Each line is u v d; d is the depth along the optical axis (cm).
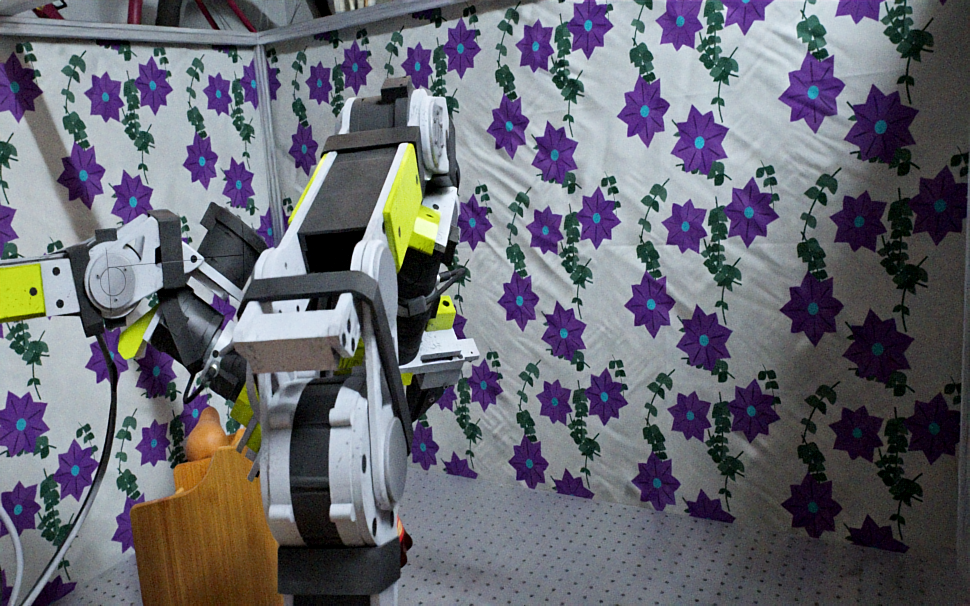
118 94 129.5
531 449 138.8
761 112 108.8
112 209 128.9
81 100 123.7
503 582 112.7
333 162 54.8
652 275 121.3
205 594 110.6
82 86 123.8
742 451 118.4
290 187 159.3
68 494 122.8
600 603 105.3
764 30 106.8
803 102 105.7
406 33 137.9
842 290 107.1
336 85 148.4
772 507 117.4
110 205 128.5
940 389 102.8
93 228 125.9
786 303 111.3
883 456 107.9
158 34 134.5
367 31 142.3
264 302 42.5
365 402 43.2
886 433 107.2
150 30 132.7
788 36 105.3
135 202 132.7
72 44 122.2
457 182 73.3
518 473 141.2
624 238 122.7
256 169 157.4
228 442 125.1
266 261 44.8
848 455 110.4
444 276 71.3
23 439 116.4
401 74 140.0
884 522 109.3
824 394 110.7
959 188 97.9
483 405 142.8
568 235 127.8
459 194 137.7
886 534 109.5
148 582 110.4
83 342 124.7
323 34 147.9
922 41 97.3
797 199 108.2
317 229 47.8
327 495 42.2
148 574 110.2
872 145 102.2
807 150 106.5
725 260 114.9
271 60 156.1
